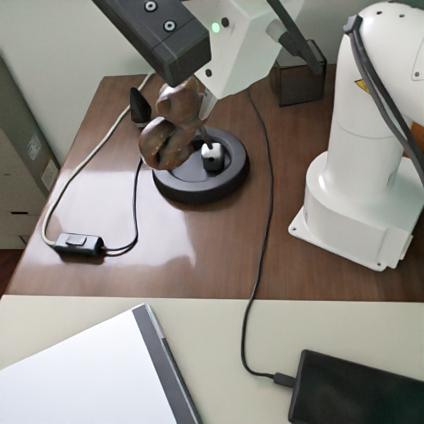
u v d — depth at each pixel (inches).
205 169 25.42
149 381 17.17
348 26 14.42
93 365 17.88
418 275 19.70
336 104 16.59
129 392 16.97
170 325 19.38
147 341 18.29
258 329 18.76
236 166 24.47
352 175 18.04
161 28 8.51
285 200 23.65
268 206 23.51
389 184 18.62
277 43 11.78
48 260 22.81
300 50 10.40
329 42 35.39
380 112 14.24
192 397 17.19
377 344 17.72
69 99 42.37
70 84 40.96
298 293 19.81
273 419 16.31
